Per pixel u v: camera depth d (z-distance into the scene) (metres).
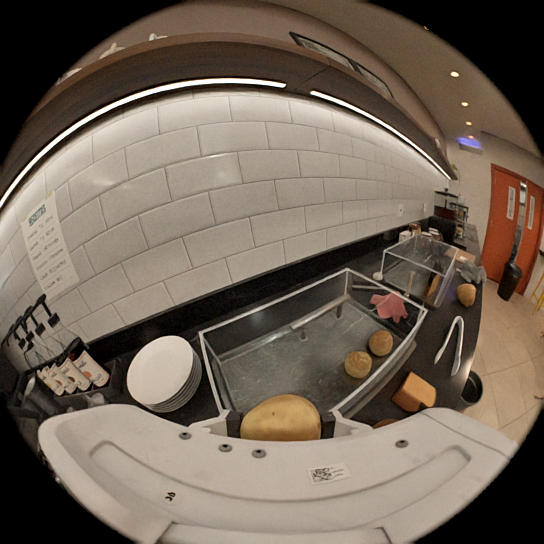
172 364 0.312
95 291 0.308
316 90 0.290
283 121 0.365
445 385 0.185
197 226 0.407
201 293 0.490
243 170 0.396
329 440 0.052
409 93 0.455
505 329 0.607
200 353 0.401
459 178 1.229
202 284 0.481
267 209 0.480
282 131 0.382
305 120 0.387
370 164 0.586
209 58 0.107
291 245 0.574
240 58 0.129
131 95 0.113
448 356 0.236
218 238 0.449
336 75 0.194
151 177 0.292
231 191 0.409
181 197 0.354
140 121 0.196
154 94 0.159
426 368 0.242
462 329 0.252
